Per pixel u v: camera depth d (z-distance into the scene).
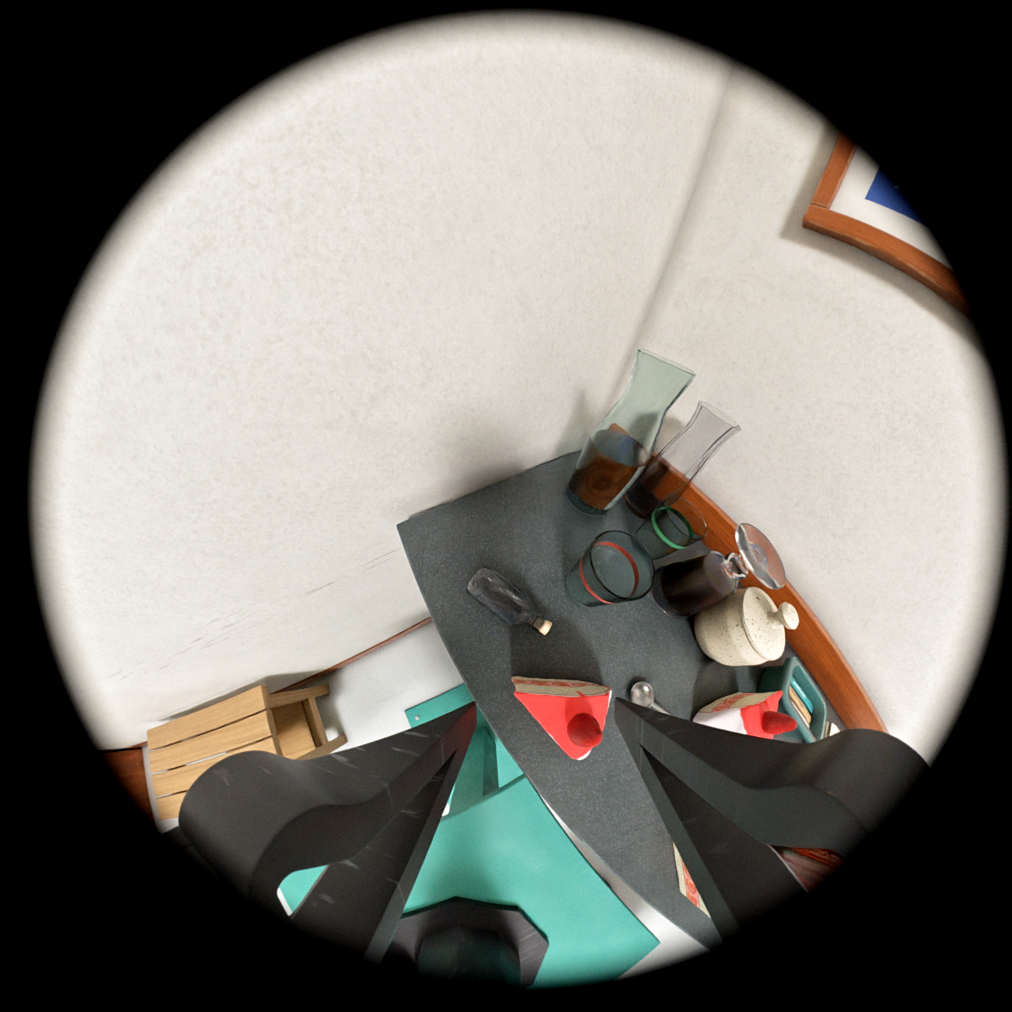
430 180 0.061
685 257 0.171
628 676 0.184
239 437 0.102
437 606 0.211
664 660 0.195
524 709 0.159
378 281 0.099
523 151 0.060
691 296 0.198
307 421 0.136
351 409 0.157
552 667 0.187
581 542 0.290
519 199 0.091
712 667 0.187
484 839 0.104
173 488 0.072
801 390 0.143
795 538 0.198
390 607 0.529
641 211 0.123
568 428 0.399
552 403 0.316
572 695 0.128
